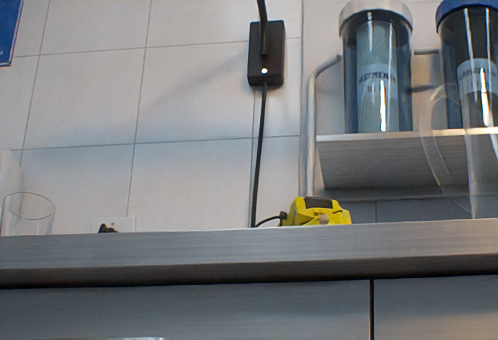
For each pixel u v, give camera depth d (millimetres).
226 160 1838
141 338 1014
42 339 1028
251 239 1063
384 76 1746
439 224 1041
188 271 1067
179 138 1875
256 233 1066
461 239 1030
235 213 1784
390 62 1767
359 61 1784
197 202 1805
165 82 1940
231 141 1856
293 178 1801
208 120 1885
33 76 1993
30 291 1104
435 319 1025
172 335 1056
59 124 1928
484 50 1744
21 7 2081
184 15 2013
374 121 1703
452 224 1039
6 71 2009
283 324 1045
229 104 1895
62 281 1099
